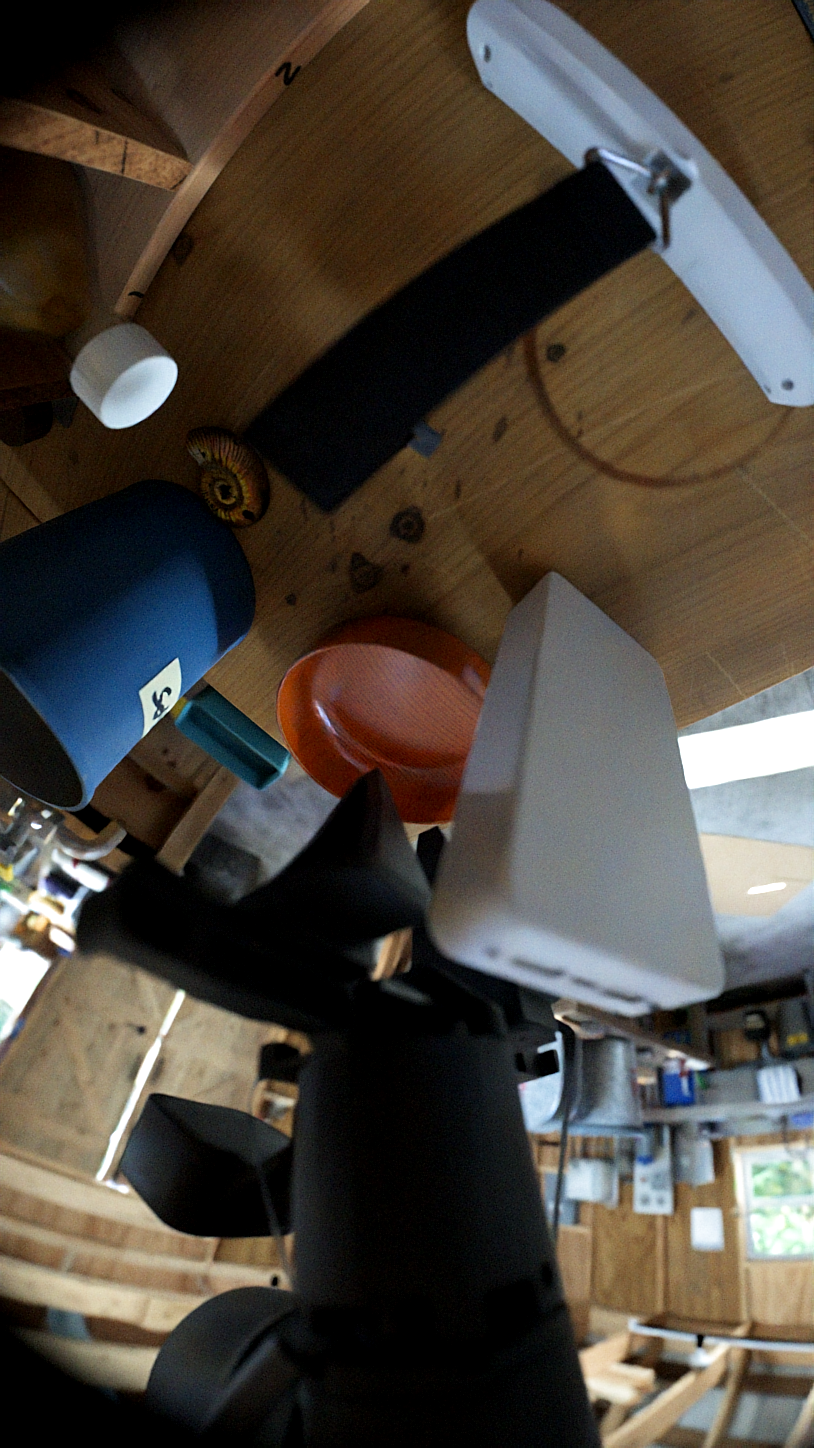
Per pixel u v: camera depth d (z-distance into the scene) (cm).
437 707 23.0
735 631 19.4
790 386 11.5
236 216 10.4
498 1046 9.4
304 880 8.2
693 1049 163.9
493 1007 10.1
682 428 14.5
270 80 6.9
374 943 9.8
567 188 7.5
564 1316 5.0
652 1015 347.6
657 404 14.1
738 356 12.6
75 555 11.9
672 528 16.9
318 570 19.5
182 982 6.2
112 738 13.2
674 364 13.2
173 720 112.3
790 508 15.7
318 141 8.9
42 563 10.9
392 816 12.9
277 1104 251.0
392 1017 10.3
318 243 11.2
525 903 7.4
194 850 210.2
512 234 7.8
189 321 12.7
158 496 15.9
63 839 27.6
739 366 12.9
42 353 11.1
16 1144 124.4
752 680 20.9
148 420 15.1
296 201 10.2
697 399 13.8
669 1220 232.1
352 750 25.4
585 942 7.7
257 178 9.6
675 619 19.4
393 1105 7.2
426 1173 6.2
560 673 13.2
